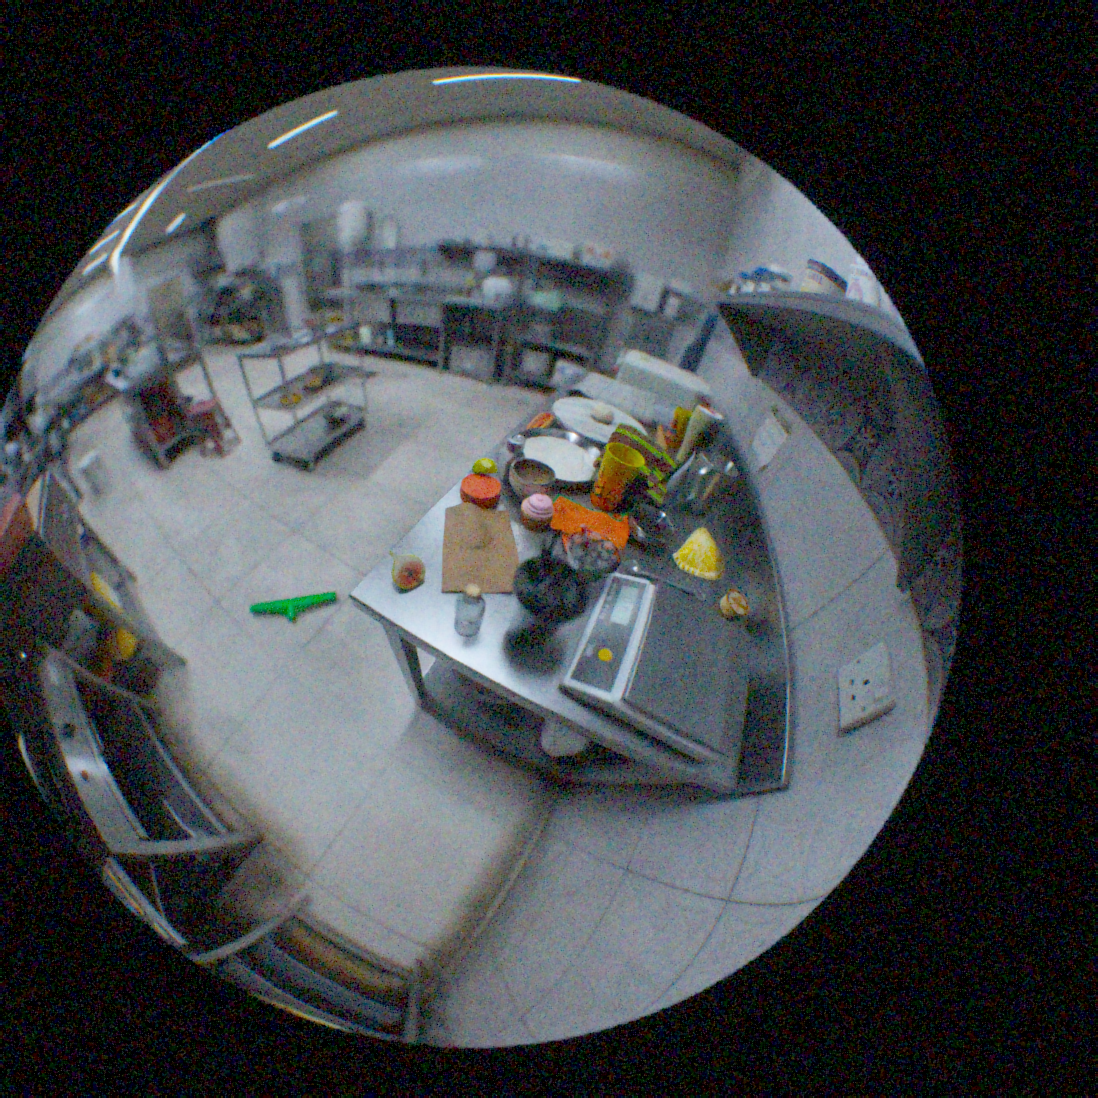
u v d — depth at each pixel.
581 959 0.256
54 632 0.429
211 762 0.849
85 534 1.022
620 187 1.419
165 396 2.437
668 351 2.425
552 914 0.454
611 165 1.252
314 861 0.711
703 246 1.490
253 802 0.799
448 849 0.810
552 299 2.263
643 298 2.108
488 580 0.482
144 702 0.818
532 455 0.702
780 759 0.241
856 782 0.110
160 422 2.100
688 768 0.313
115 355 2.527
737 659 0.348
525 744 0.907
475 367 3.085
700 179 0.928
